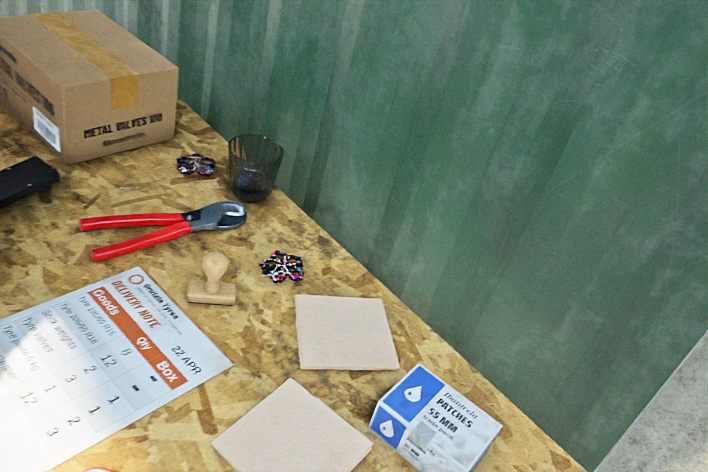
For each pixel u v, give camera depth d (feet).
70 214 2.969
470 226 3.140
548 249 2.790
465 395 2.629
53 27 3.476
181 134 3.762
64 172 3.213
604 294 2.688
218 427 2.244
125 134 3.421
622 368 2.672
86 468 2.018
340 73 3.521
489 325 3.166
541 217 2.774
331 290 2.960
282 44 3.810
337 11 3.441
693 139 2.262
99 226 2.896
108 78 3.160
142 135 3.512
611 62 2.368
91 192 3.134
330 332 2.709
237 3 4.058
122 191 3.197
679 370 2.801
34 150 3.304
